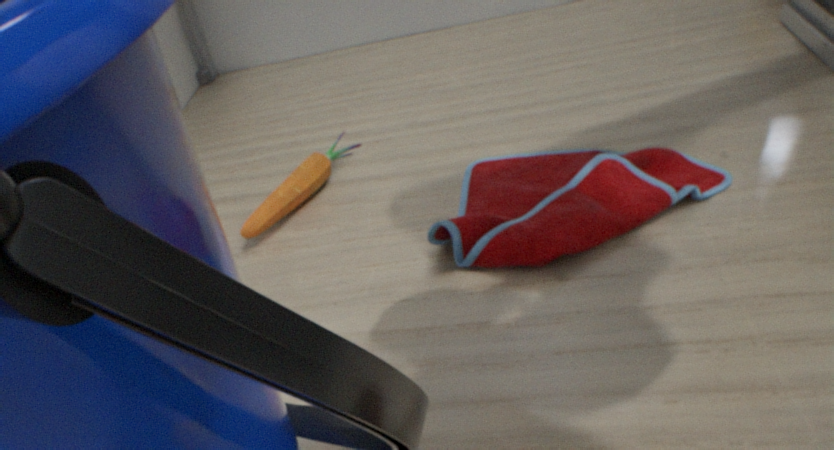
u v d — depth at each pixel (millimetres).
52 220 60
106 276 66
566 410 347
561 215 429
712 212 438
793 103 511
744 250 404
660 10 705
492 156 562
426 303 439
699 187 457
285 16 834
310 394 102
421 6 806
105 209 65
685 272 402
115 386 104
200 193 135
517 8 796
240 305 85
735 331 359
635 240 435
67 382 94
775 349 344
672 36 650
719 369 343
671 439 320
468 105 646
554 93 621
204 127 772
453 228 440
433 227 453
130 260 69
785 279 378
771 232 410
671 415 330
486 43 754
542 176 515
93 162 91
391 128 649
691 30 650
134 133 102
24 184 58
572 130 562
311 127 698
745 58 582
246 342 87
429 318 427
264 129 724
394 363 404
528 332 396
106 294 67
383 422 127
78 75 69
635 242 434
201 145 734
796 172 448
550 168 521
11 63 62
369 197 560
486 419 356
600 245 440
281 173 634
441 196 534
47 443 94
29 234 59
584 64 651
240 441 153
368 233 519
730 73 569
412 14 815
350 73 787
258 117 754
